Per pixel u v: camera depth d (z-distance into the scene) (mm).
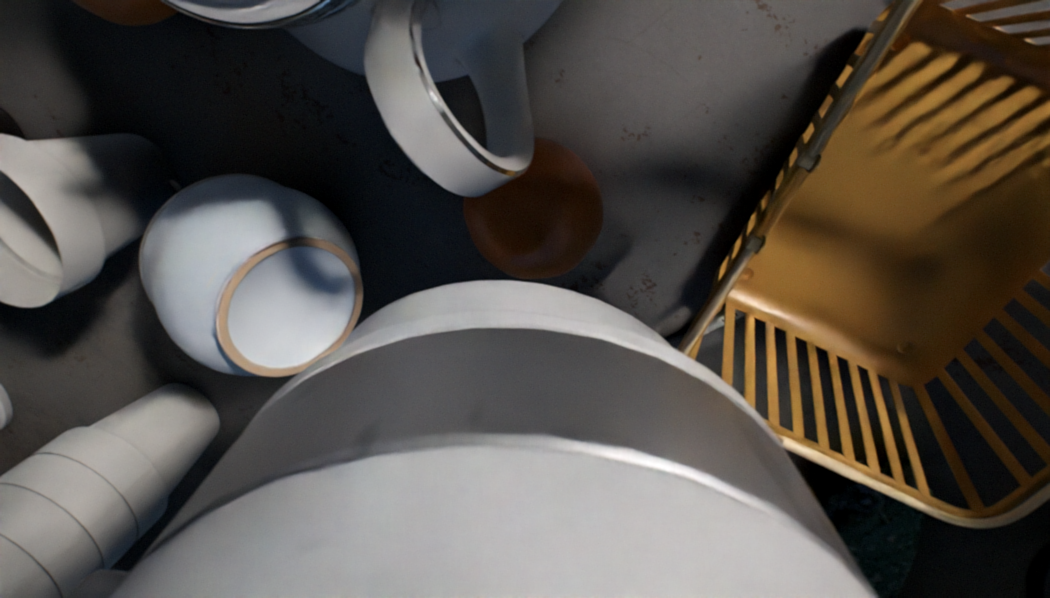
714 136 266
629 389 52
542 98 277
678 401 53
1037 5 218
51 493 328
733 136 264
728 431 53
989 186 244
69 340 443
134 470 361
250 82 311
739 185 272
